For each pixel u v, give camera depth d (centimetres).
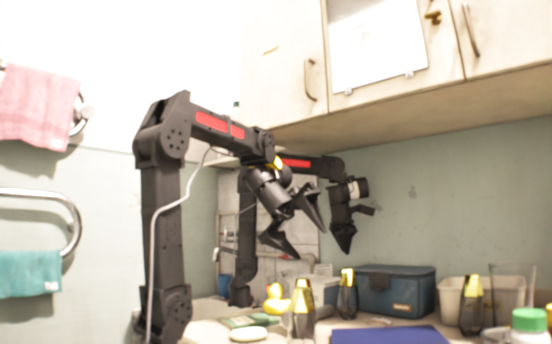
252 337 63.6
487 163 82.1
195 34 159.3
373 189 105.7
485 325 60.0
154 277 48.6
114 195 122.2
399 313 75.6
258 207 139.2
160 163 50.3
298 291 56.9
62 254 97.5
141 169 51.7
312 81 78.7
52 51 108.6
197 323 76.4
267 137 70.9
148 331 45.9
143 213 50.7
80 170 113.6
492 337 42.0
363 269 85.1
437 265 88.6
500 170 79.5
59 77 101.8
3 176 93.5
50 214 103.8
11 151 96.1
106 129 122.7
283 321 72.8
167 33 147.3
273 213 68.3
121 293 118.6
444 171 90.4
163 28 145.9
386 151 103.9
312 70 79.0
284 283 125.4
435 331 58.5
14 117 90.1
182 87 150.8
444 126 84.0
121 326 116.1
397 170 100.6
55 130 99.8
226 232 132.4
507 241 76.2
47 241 101.7
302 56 81.7
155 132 49.4
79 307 106.0
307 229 120.9
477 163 84.0
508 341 36.9
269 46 90.4
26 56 101.5
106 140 122.3
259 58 92.7
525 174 74.8
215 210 156.5
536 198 72.3
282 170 75.7
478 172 83.6
